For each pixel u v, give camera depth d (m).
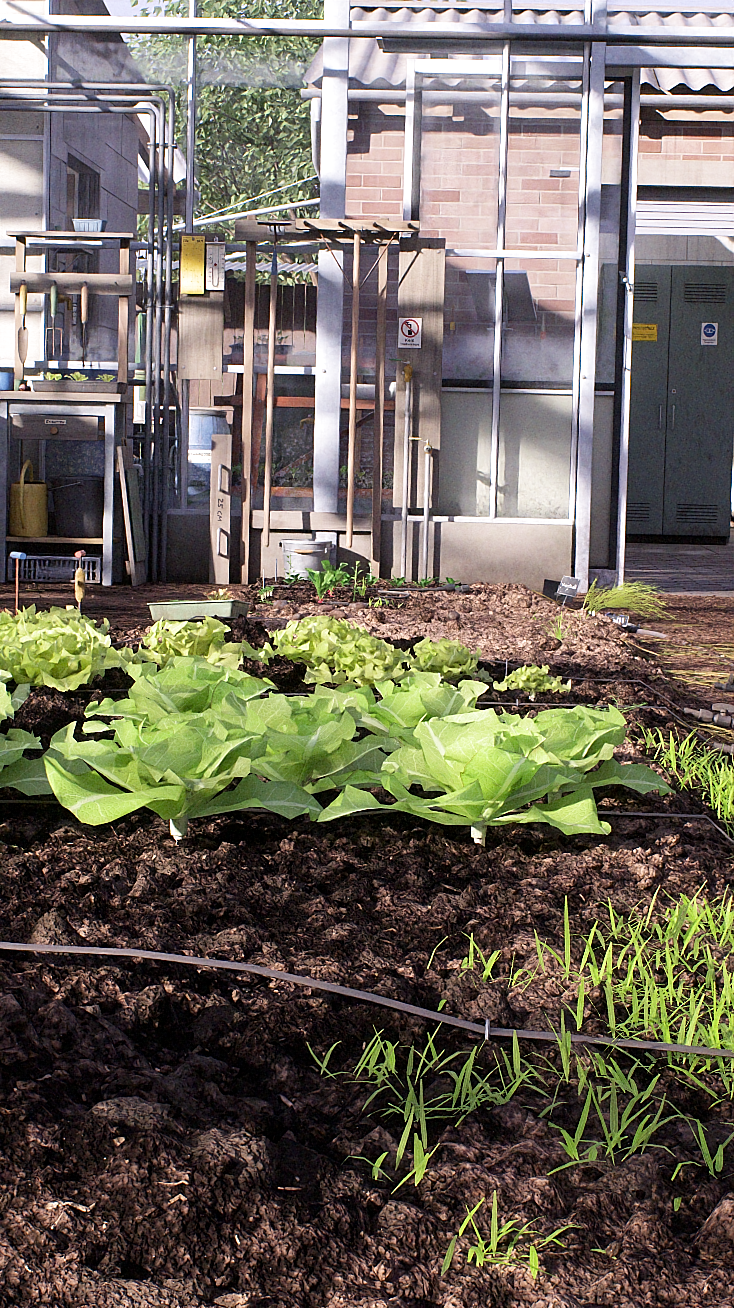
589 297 10.884
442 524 11.010
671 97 15.266
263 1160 1.647
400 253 10.910
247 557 11.013
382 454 10.951
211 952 2.563
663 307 17.225
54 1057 1.828
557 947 2.569
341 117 10.874
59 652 5.017
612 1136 1.767
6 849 3.130
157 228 10.925
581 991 2.108
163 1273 1.574
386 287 10.890
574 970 2.543
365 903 2.906
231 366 11.009
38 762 3.734
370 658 5.071
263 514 11.010
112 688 5.250
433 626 7.322
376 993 2.115
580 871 3.007
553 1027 2.086
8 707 4.178
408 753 3.366
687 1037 2.058
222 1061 1.980
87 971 2.091
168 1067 1.873
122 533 10.944
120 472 10.641
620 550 11.103
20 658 5.099
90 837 3.375
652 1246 1.675
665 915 2.733
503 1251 1.646
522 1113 1.812
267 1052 2.021
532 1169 1.737
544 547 10.996
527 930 2.682
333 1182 1.680
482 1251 1.641
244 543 11.009
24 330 10.904
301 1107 1.939
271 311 10.844
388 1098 1.892
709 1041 2.123
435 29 10.838
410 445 10.975
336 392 10.971
